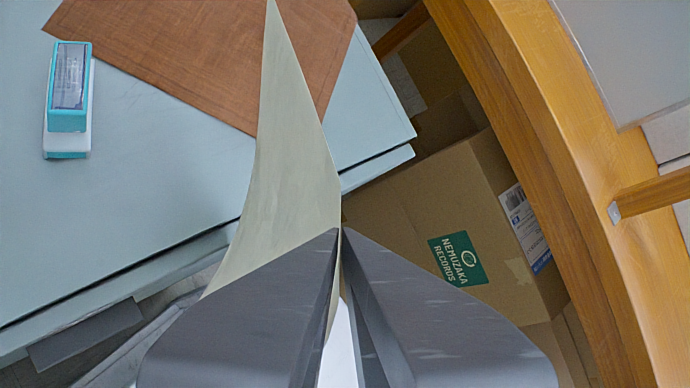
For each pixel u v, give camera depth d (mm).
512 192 689
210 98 428
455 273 787
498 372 57
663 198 463
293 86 207
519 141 554
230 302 75
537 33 531
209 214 401
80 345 390
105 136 371
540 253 687
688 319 573
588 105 548
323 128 486
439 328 69
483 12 511
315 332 85
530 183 563
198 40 438
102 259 345
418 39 1713
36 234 321
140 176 379
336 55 520
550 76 515
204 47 439
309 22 514
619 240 503
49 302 314
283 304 76
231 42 456
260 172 300
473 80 572
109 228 354
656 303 523
